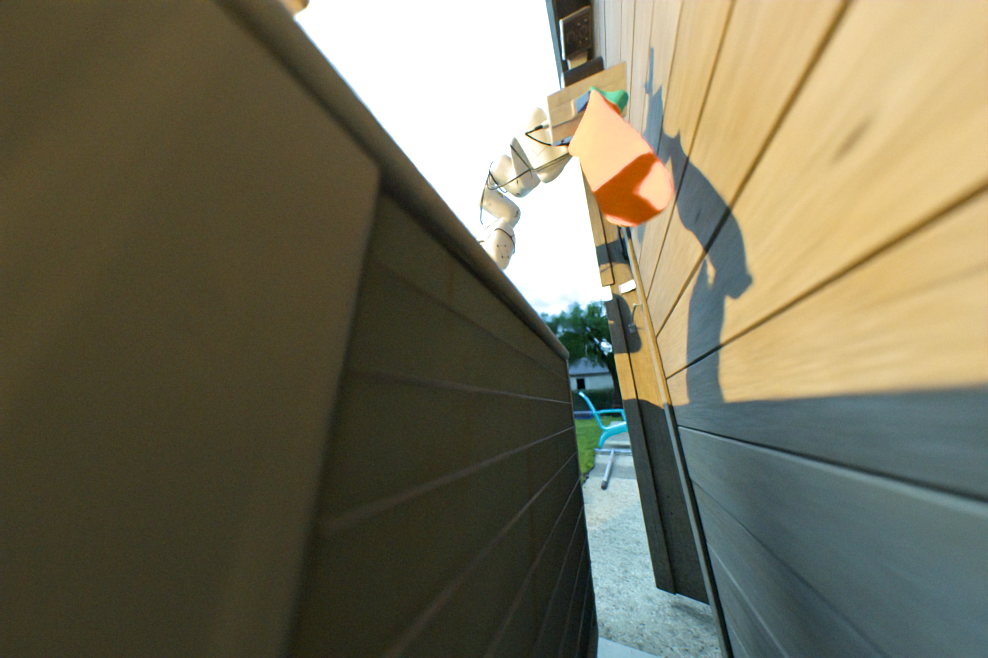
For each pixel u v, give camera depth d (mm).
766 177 190
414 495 126
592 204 1173
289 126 99
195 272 69
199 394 67
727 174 236
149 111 66
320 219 105
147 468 58
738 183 222
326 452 96
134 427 57
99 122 59
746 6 180
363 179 129
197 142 74
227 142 80
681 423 563
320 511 98
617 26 537
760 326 230
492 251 654
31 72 52
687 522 708
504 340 298
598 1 689
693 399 450
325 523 96
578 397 20495
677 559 703
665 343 587
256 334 80
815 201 154
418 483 143
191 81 75
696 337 387
